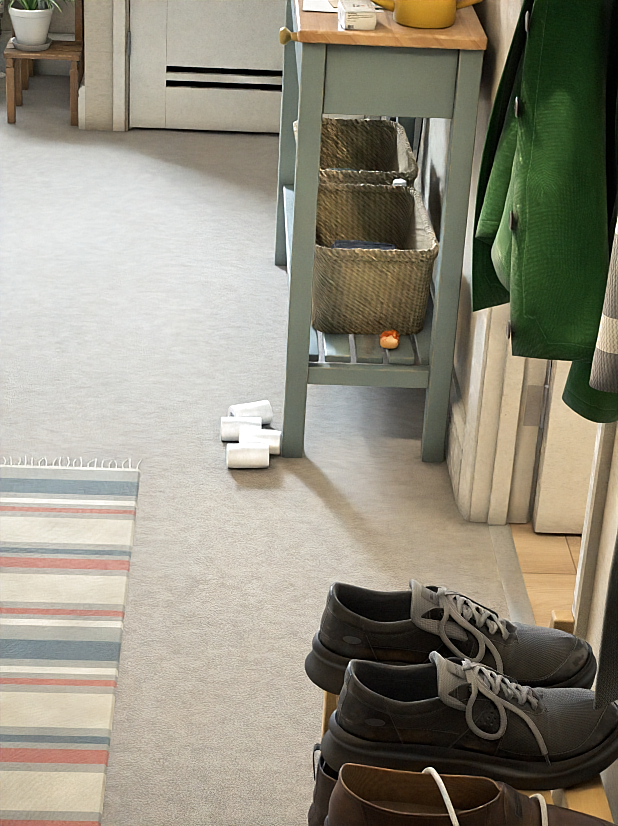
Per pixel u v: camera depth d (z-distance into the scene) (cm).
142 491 309.7
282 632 272.6
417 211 341.9
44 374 349.6
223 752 245.3
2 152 468.6
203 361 358.8
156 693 256.8
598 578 202.2
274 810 234.8
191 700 255.7
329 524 302.8
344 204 349.2
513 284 162.2
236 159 473.3
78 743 244.6
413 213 346.5
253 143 486.2
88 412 335.8
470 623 185.0
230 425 325.8
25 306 378.9
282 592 282.8
